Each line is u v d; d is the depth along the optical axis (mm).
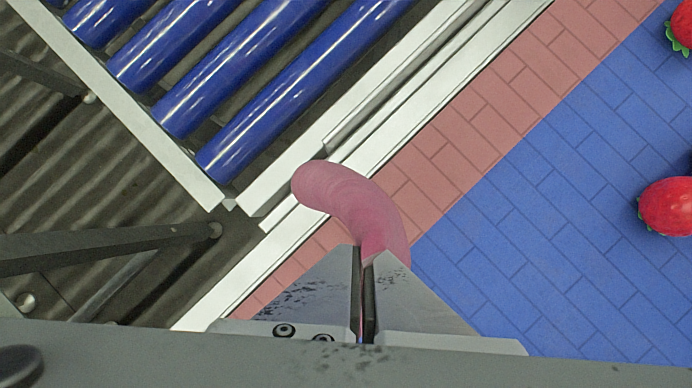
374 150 365
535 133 356
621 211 349
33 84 1302
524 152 355
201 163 360
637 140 352
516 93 358
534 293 348
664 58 355
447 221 354
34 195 1281
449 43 365
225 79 367
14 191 1284
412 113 365
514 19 367
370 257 92
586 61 358
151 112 365
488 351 58
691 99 352
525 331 346
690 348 341
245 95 1274
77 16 364
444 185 356
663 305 343
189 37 375
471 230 353
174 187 1266
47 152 1287
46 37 373
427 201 356
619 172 351
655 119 353
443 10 366
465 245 352
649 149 351
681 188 302
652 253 346
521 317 347
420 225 355
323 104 1264
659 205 313
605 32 359
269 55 379
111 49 1299
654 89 354
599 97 355
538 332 346
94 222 1269
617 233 348
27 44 1310
